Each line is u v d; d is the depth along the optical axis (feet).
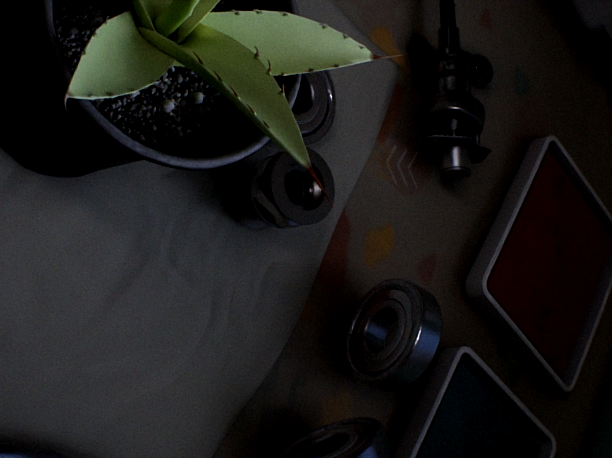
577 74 2.423
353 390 1.774
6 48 1.282
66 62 1.058
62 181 1.456
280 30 1.246
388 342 1.848
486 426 1.928
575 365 2.142
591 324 2.204
